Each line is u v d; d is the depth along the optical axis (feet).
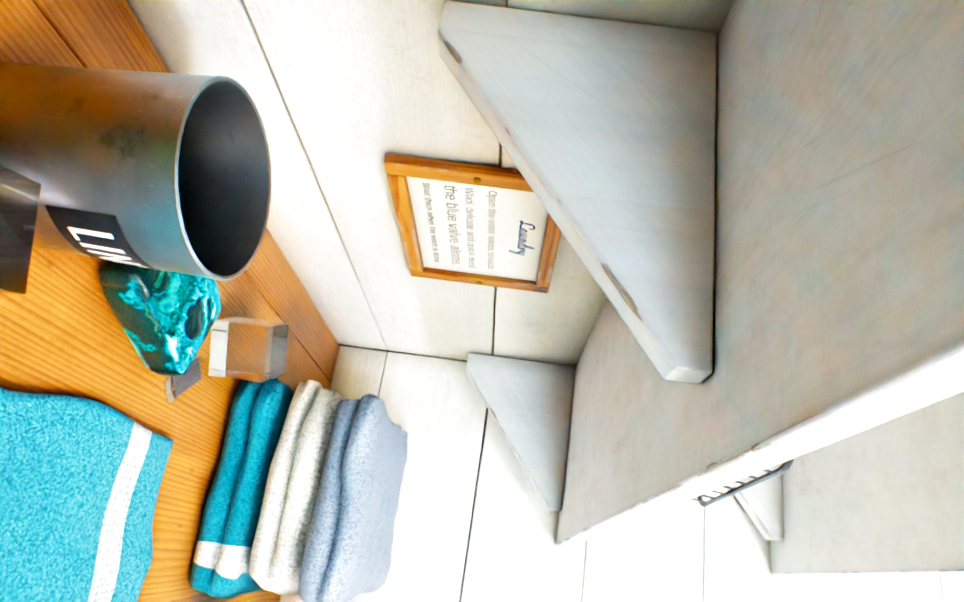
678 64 1.334
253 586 2.406
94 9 1.397
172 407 1.938
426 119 1.776
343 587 2.191
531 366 3.509
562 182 1.223
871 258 0.646
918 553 2.204
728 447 0.983
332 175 2.095
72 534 1.529
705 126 1.279
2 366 1.271
